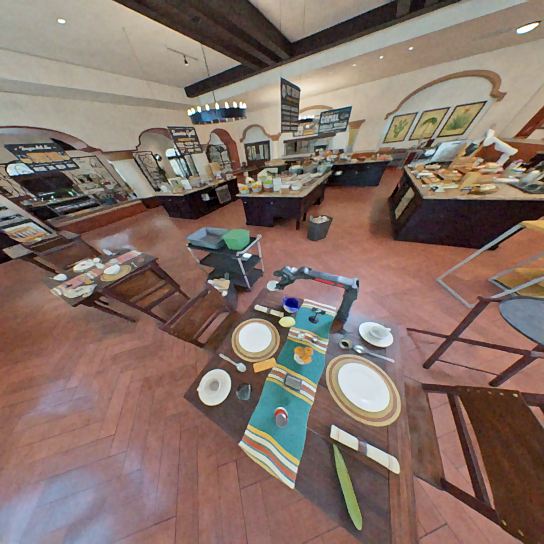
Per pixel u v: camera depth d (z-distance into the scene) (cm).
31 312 226.7
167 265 287.3
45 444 113.2
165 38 312.7
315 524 78.7
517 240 235.1
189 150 448.0
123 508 88.5
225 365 82.3
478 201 190.9
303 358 63.7
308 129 787.0
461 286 181.3
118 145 509.9
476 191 187.2
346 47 387.8
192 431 110.2
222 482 91.8
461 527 74.2
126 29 279.7
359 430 59.2
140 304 159.2
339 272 222.4
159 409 122.0
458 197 192.7
